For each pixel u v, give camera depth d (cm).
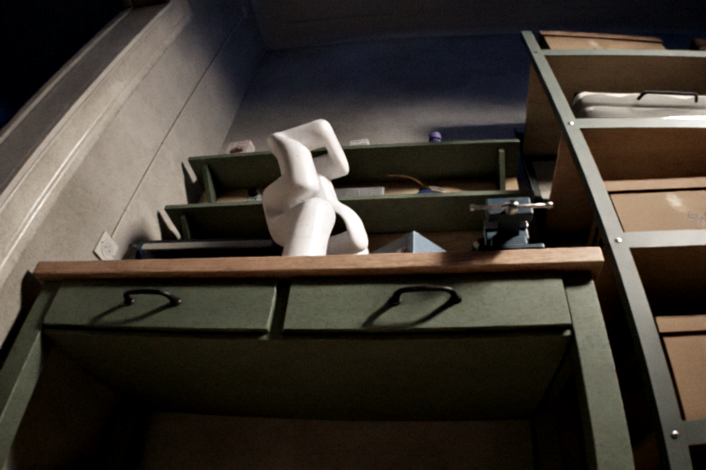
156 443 131.7
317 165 146.7
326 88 250.9
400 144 175.4
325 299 93.3
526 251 92.3
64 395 117.0
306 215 123.1
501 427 123.4
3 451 82.6
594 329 82.1
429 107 227.2
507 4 268.7
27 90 336.8
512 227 94.8
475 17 276.5
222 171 190.3
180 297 98.1
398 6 276.5
